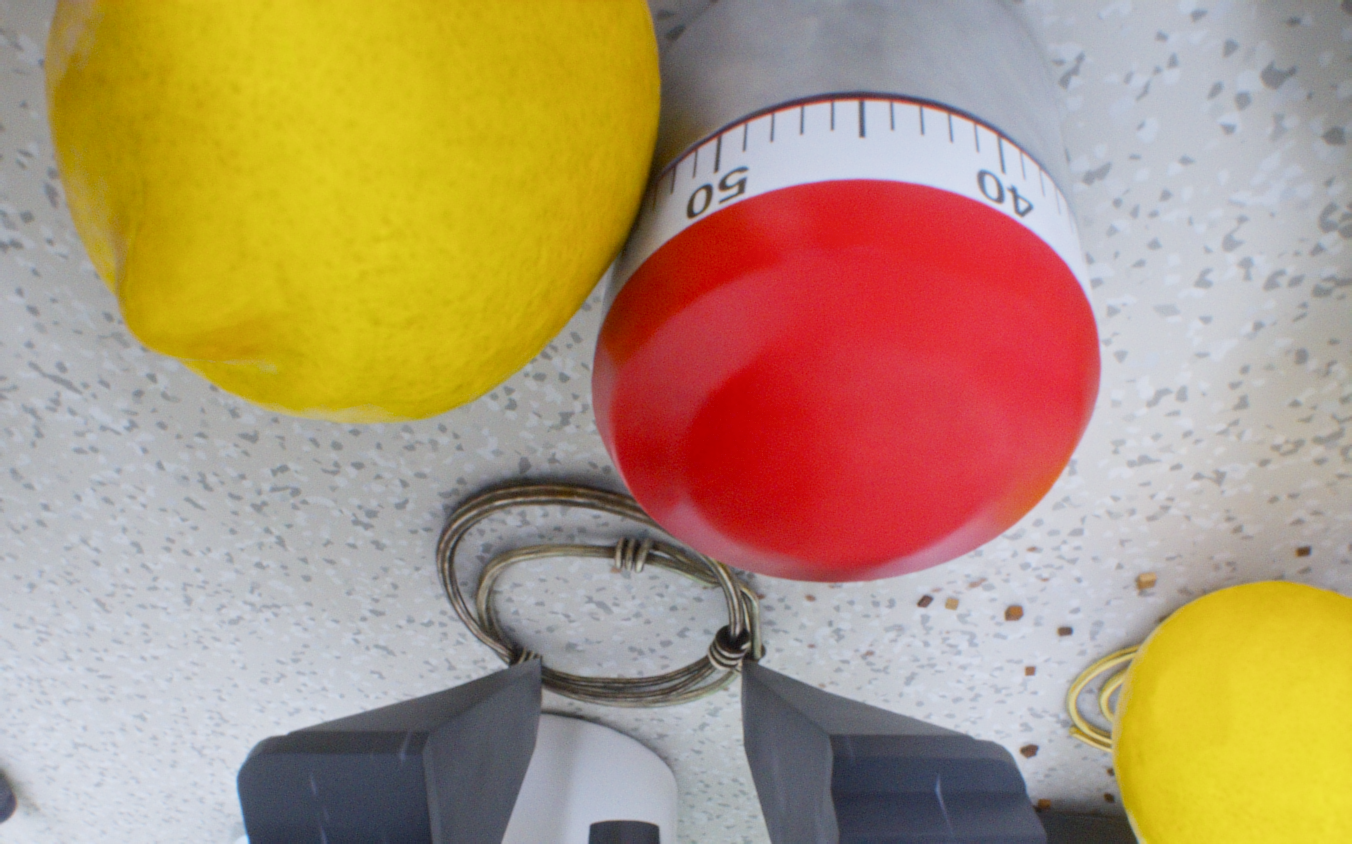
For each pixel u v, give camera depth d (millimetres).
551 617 278
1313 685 202
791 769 197
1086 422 137
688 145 135
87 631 305
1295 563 236
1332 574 238
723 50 142
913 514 143
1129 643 265
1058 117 154
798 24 137
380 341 114
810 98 128
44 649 315
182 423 233
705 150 131
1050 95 149
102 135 106
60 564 280
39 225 195
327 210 104
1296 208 170
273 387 123
